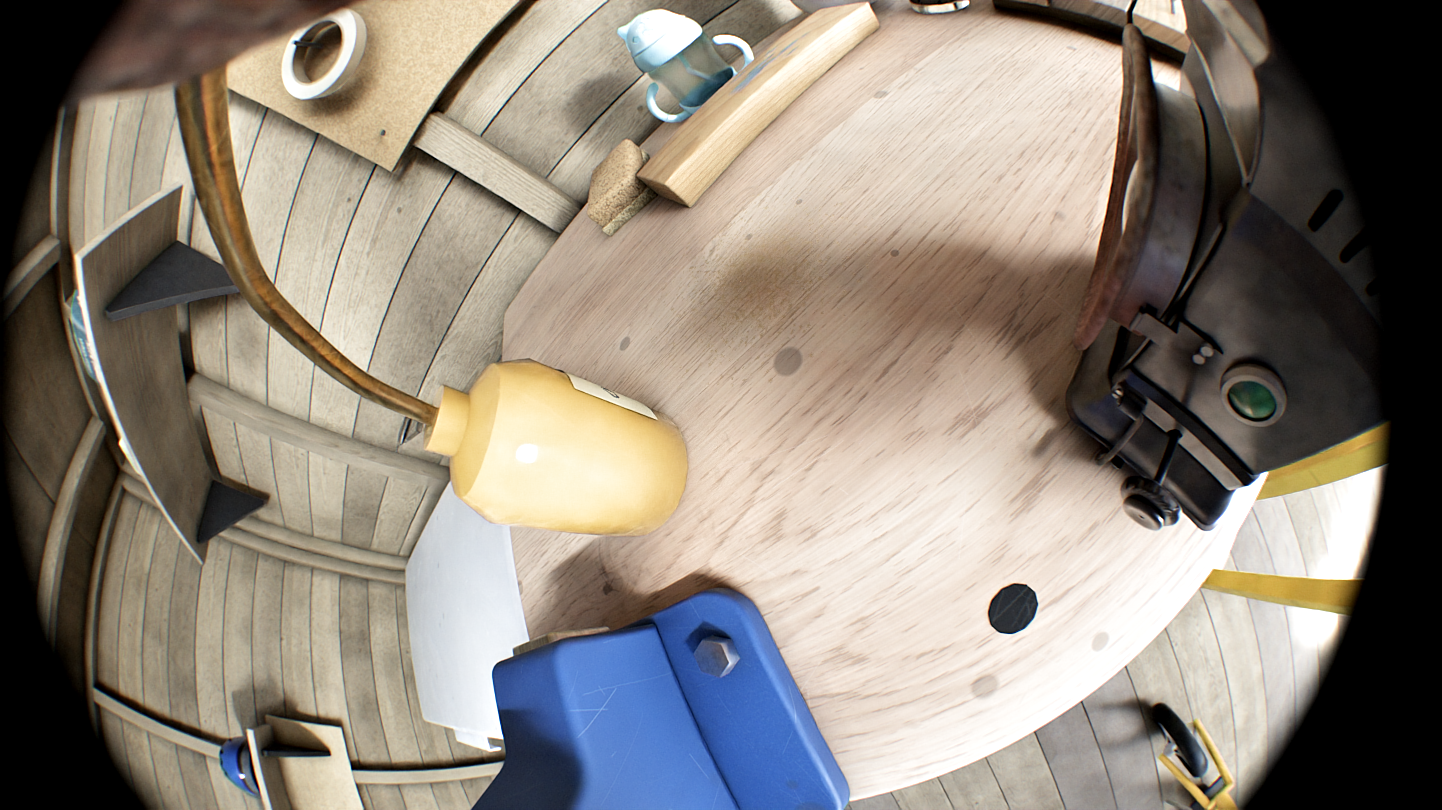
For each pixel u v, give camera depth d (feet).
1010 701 0.179
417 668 1.867
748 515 0.496
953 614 0.277
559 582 0.712
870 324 0.472
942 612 0.286
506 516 0.392
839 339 0.497
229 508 1.177
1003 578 0.257
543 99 1.175
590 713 0.283
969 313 0.378
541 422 0.396
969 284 0.386
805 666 0.356
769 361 0.565
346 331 1.448
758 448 0.525
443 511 1.992
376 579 2.889
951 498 0.332
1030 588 0.229
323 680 1.470
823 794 0.215
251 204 0.673
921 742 0.217
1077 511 0.222
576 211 1.507
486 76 0.986
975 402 0.346
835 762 0.255
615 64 1.165
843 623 0.354
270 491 1.734
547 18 0.890
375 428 1.973
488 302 1.791
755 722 0.316
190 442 0.763
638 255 0.958
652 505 0.531
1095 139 0.241
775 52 0.762
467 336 1.874
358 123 0.727
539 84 1.115
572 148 1.402
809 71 0.724
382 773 1.092
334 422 1.758
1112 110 0.200
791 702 0.313
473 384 0.443
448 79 0.808
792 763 0.261
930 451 0.367
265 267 0.918
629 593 0.578
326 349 0.215
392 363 1.739
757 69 0.773
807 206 0.622
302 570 2.129
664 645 0.444
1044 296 0.308
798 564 0.422
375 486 2.333
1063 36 0.242
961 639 0.257
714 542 0.514
